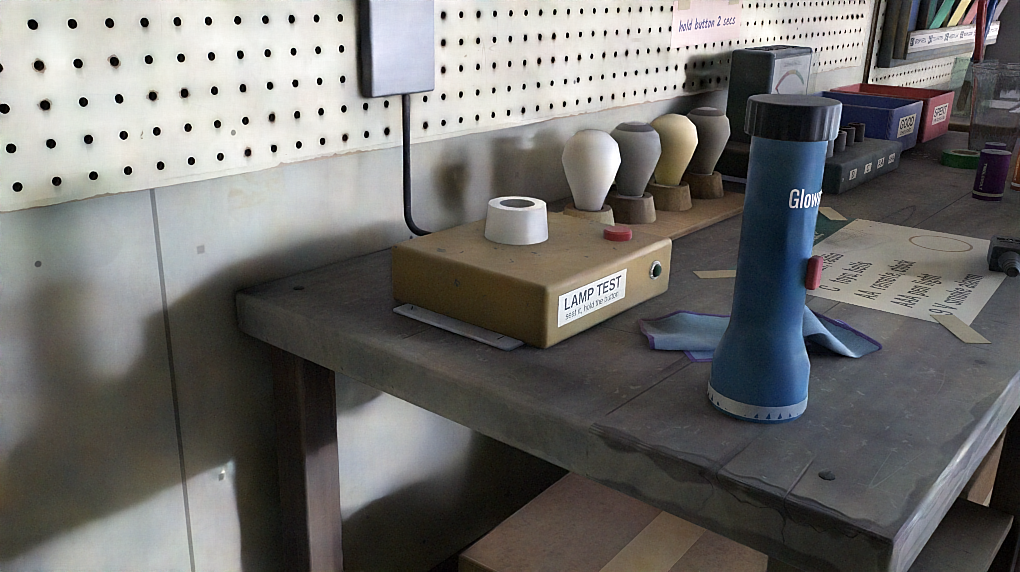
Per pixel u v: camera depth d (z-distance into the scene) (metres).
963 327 0.727
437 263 0.705
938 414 0.582
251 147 0.736
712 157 1.084
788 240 0.533
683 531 0.872
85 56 0.618
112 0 0.624
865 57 1.829
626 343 0.679
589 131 0.903
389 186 0.887
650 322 0.708
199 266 0.742
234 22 0.699
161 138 0.674
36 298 0.646
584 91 1.077
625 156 0.951
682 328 0.691
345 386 0.904
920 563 1.070
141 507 0.753
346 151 0.814
